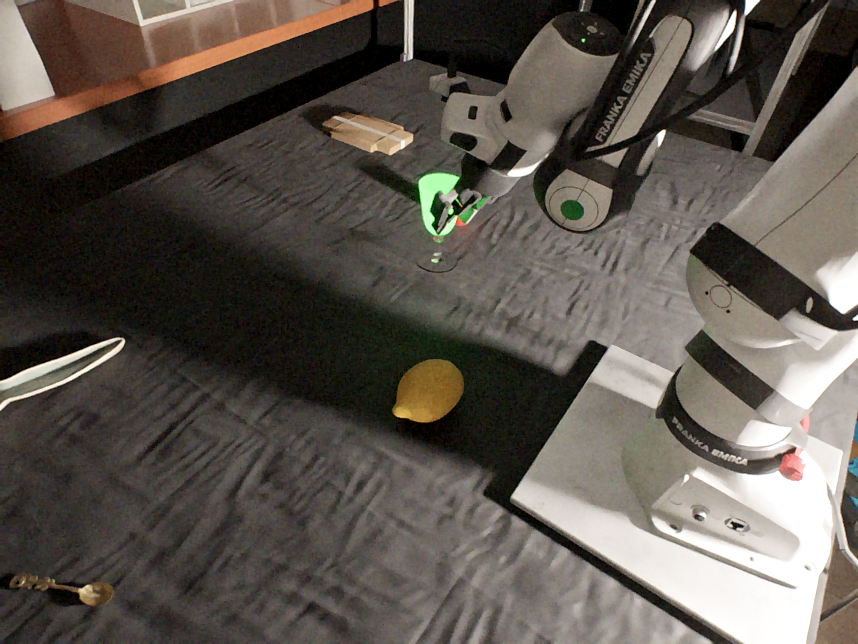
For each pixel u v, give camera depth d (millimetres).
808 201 359
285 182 1144
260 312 865
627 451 673
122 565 585
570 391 768
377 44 1863
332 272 940
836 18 4004
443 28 2130
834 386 786
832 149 356
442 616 557
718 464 551
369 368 789
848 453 707
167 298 883
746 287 370
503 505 644
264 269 941
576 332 851
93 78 1206
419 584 579
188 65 1321
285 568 587
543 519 624
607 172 505
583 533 610
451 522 628
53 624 543
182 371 776
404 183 1152
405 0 1556
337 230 1027
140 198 1088
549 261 976
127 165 1322
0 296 877
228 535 611
